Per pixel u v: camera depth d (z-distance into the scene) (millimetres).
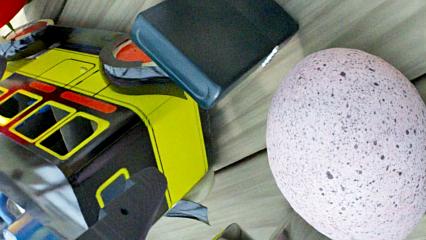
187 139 196
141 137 170
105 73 179
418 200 117
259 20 145
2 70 107
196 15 134
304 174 119
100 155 157
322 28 151
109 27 232
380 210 114
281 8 154
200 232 302
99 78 199
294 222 211
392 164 108
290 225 209
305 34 158
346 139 109
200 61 125
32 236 308
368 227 120
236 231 199
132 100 176
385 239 126
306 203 125
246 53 134
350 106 109
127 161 168
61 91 195
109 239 74
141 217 80
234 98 204
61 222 179
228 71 127
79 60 221
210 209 276
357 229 122
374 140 107
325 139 112
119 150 163
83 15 240
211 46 129
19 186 194
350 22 142
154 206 84
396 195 112
